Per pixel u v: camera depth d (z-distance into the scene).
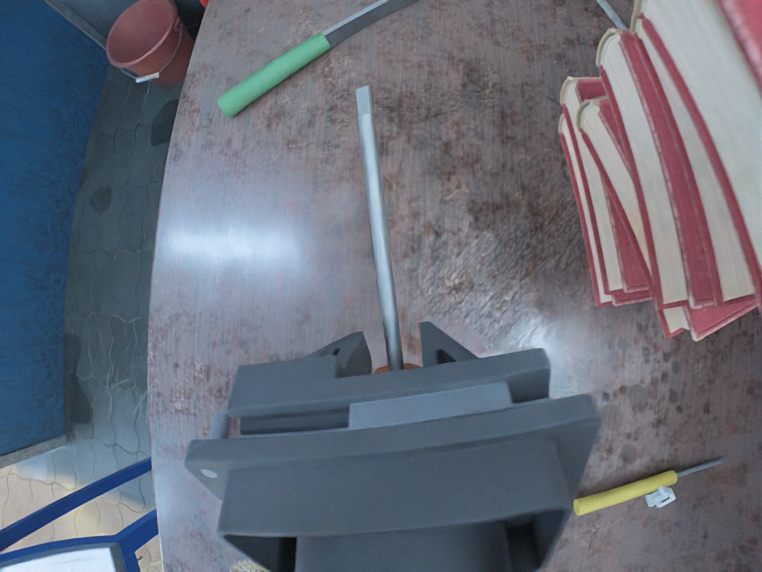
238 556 0.299
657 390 0.278
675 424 0.273
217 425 0.113
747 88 0.097
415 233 0.307
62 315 1.279
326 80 0.325
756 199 0.107
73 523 1.219
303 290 0.312
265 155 0.325
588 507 0.257
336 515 0.086
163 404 0.316
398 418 0.103
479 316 0.297
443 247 0.304
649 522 0.268
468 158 0.308
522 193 0.302
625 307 0.286
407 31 0.323
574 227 0.295
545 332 0.292
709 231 0.149
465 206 0.305
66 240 1.289
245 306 0.316
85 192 1.322
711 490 0.264
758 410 0.265
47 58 1.097
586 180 0.260
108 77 1.366
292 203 0.319
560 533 0.090
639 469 0.273
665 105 0.156
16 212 1.052
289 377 0.117
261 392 0.115
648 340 0.282
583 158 0.258
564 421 0.090
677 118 0.153
